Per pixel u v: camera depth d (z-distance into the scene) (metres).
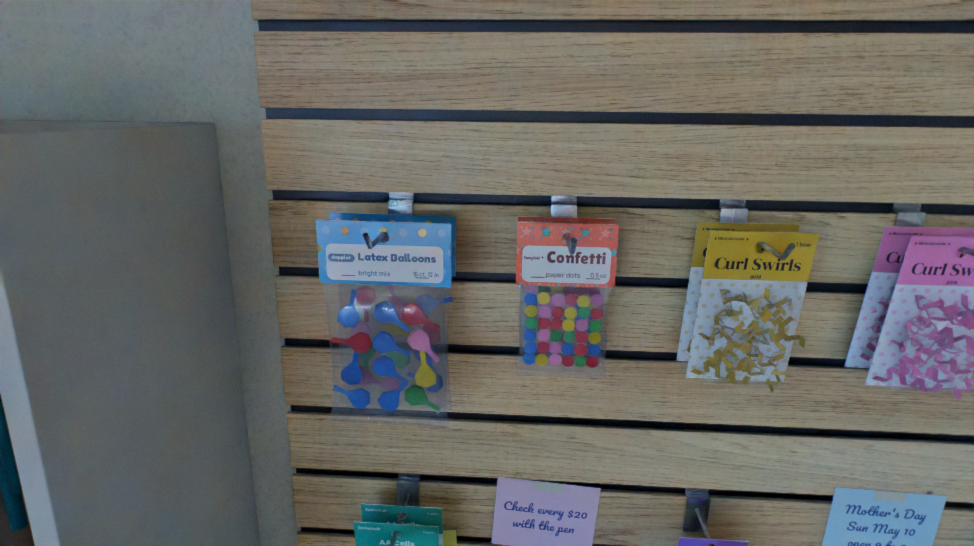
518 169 0.558
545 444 0.634
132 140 0.464
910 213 0.542
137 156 0.471
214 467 0.605
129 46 0.575
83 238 0.416
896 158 0.532
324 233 0.513
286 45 0.543
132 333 0.471
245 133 0.590
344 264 0.519
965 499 0.616
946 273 0.486
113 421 0.452
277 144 0.568
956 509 0.622
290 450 0.658
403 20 0.543
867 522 0.630
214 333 0.597
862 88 0.519
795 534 0.641
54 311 0.392
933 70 0.511
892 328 0.508
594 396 0.615
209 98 0.583
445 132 0.554
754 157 0.541
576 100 0.538
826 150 0.535
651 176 0.552
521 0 0.519
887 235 0.512
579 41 0.525
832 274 0.564
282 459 0.687
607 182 0.556
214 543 0.609
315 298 0.608
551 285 0.524
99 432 0.437
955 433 0.598
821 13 0.506
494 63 0.535
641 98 0.534
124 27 0.571
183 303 0.541
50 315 0.389
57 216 0.392
